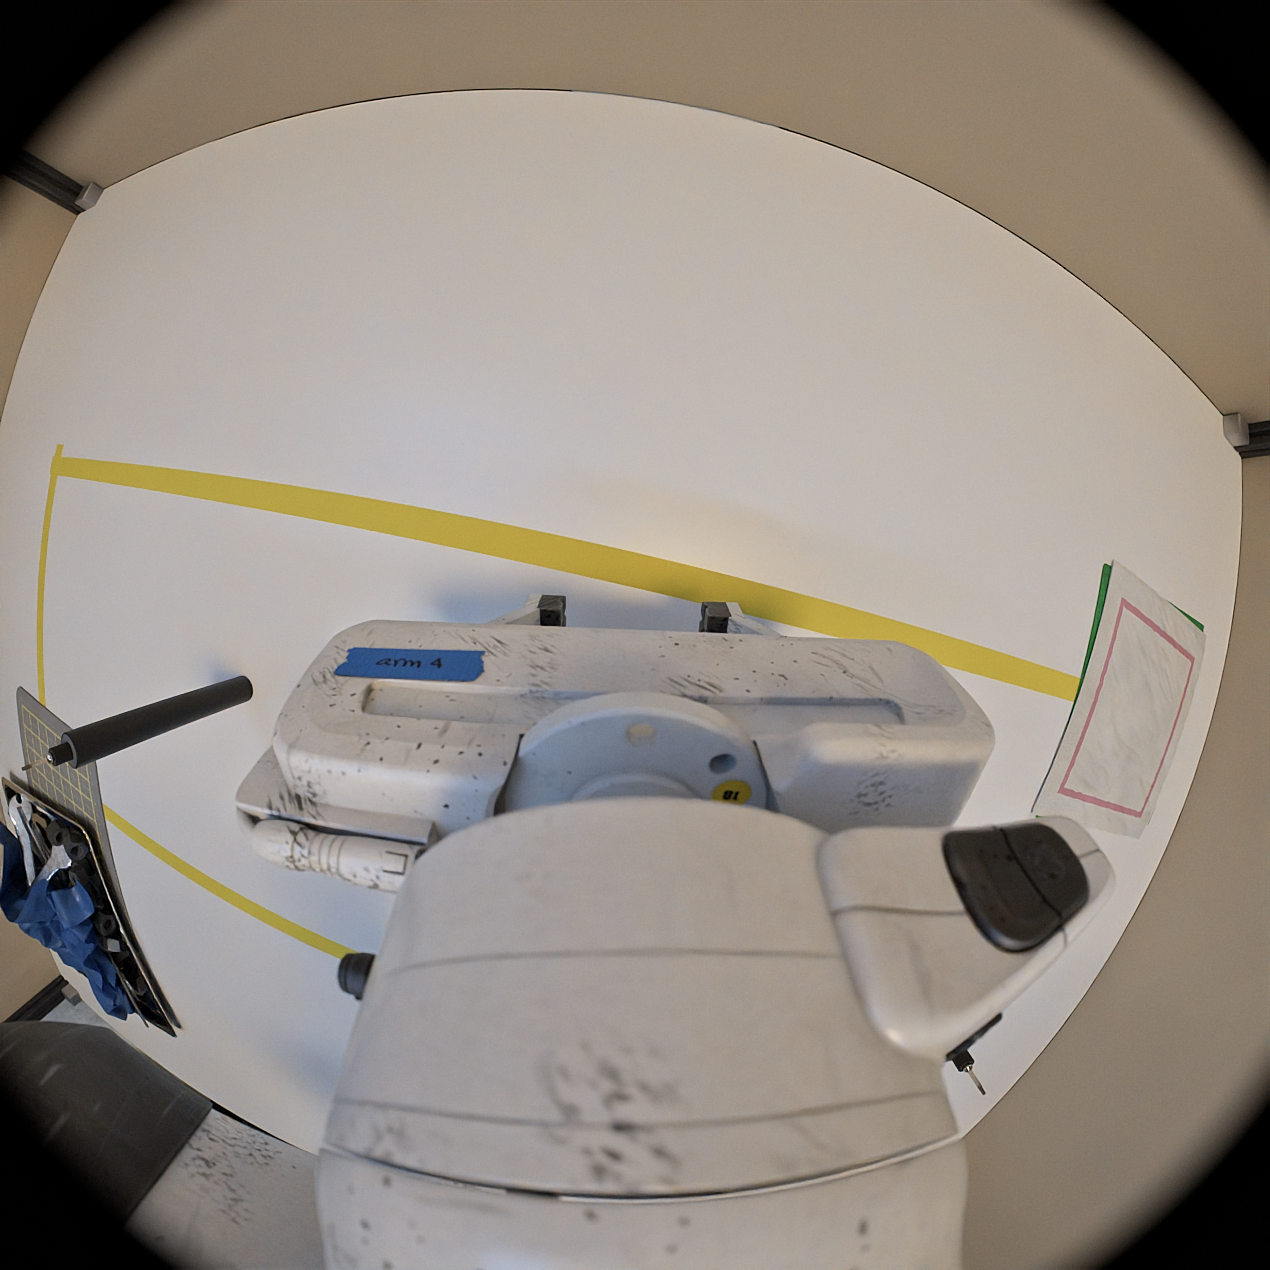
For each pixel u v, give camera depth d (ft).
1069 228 0.707
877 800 0.336
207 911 1.046
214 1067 1.169
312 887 1.027
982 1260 0.617
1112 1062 0.847
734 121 0.815
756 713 0.420
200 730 0.976
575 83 0.765
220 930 1.054
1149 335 0.862
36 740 0.968
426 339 0.884
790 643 0.516
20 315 0.694
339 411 0.897
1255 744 0.803
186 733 0.976
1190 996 0.691
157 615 0.938
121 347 0.834
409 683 0.418
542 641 0.493
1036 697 0.995
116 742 0.546
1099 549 0.953
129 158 0.617
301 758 0.321
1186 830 1.018
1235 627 0.970
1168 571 0.963
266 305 0.853
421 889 0.191
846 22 0.429
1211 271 0.474
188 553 0.923
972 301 0.879
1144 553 0.956
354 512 0.924
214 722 0.973
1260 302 0.406
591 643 0.495
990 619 0.970
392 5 0.430
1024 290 0.870
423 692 0.418
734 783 0.357
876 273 0.874
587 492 0.930
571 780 0.354
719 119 0.814
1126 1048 0.827
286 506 0.918
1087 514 0.942
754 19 0.487
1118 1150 0.548
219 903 1.040
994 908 0.172
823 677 0.460
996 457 0.926
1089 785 1.020
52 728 0.962
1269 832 0.647
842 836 0.202
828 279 0.877
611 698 0.340
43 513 0.883
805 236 0.863
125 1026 1.174
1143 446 0.918
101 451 0.874
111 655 0.948
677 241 0.865
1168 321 0.751
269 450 0.902
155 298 0.822
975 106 0.513
